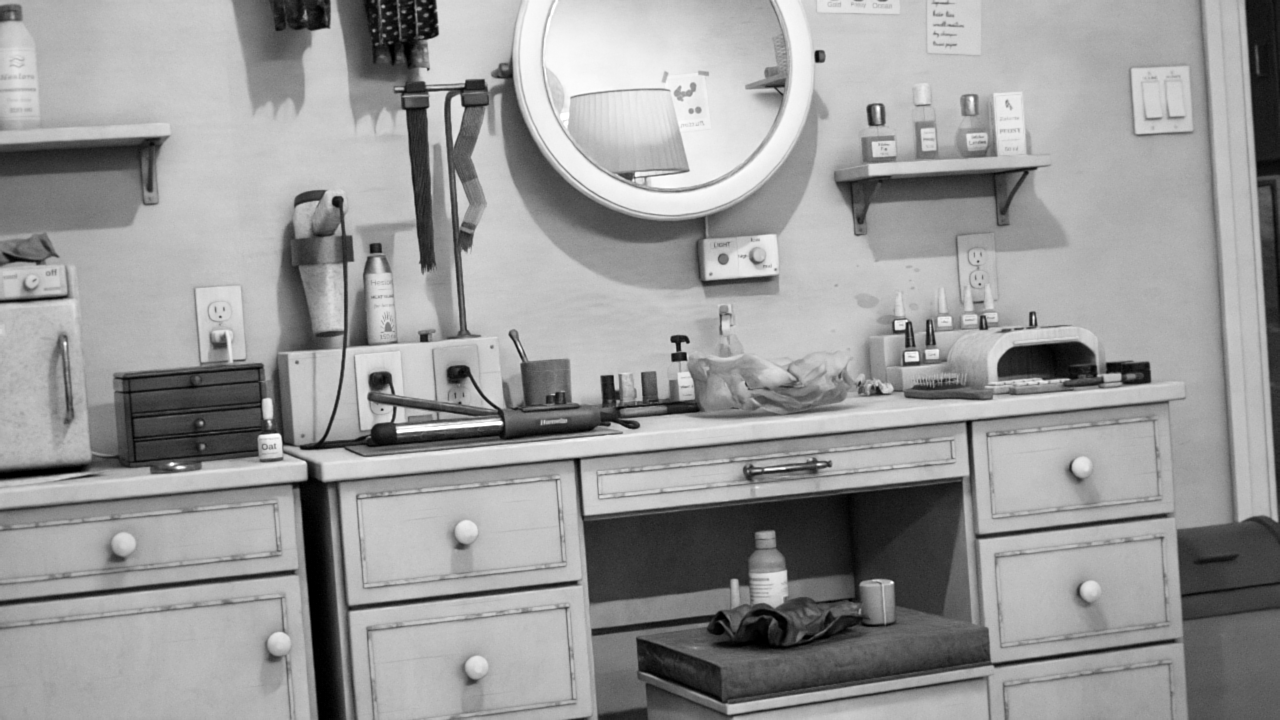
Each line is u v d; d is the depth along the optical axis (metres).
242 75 3.361
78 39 3.288
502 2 3.479
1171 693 3.271
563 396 3.039
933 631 2.958
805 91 3.502
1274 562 3.590
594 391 3.531
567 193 3.514
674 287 3.568
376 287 3.321
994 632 3.186
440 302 3.455
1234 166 3.857
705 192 3.455
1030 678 3.204
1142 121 3.809
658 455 3.033
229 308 3.352
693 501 3.048
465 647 2.956
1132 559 3.251
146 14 3.317
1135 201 3.814
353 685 2.921
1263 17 5.660
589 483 3.004
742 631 2.913
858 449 3.119
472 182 3.267
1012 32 3.741
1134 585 3.252
